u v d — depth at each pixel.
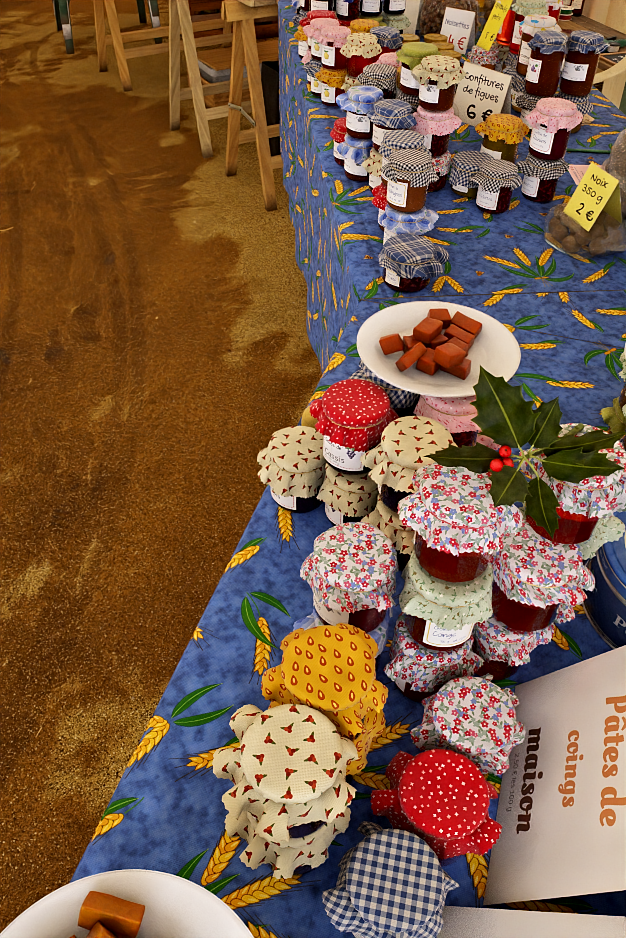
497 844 0.643
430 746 0.652
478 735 0.628
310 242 1.920
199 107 3.422
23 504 1.958
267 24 4.901
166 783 0.683
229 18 2.755
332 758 0.522
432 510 0.580
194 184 3.330
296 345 2.476
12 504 1.957
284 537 0.893
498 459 0.577
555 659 0.781
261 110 2.958
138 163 3.484
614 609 0.768
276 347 2.466
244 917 0.605
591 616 0.811
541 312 1.246
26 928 0.432
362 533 0.668
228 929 0.435
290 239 2.984
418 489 0.615
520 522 0.593
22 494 1.983
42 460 2.075
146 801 0.671
